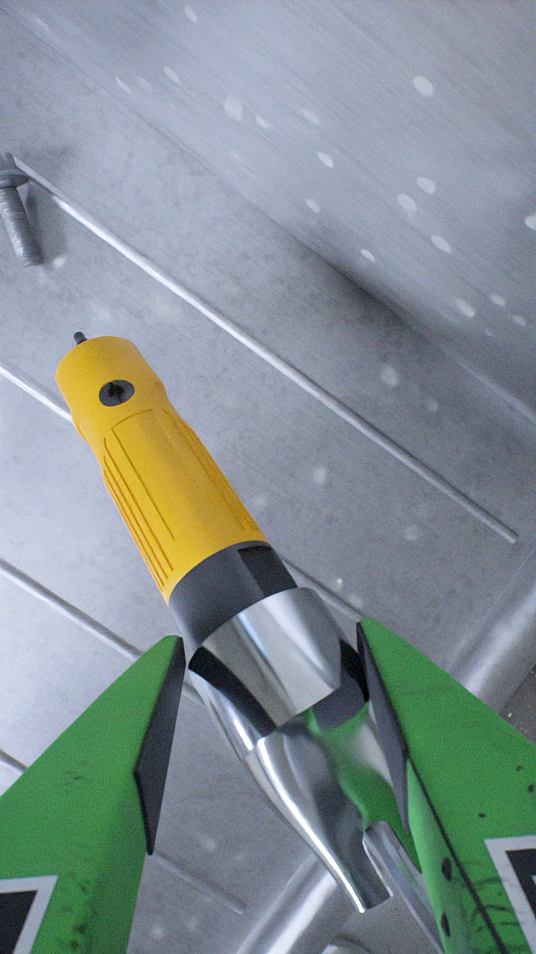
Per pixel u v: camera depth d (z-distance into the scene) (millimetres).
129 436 212
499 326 261
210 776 342
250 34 191
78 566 327
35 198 311
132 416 217
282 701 155
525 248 198
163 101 278
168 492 198
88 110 310
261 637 164
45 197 312
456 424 337
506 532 342
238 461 329
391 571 340
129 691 148
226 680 163
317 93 196
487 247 212
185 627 183
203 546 185
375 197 231
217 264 321
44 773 118
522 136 155
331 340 328
